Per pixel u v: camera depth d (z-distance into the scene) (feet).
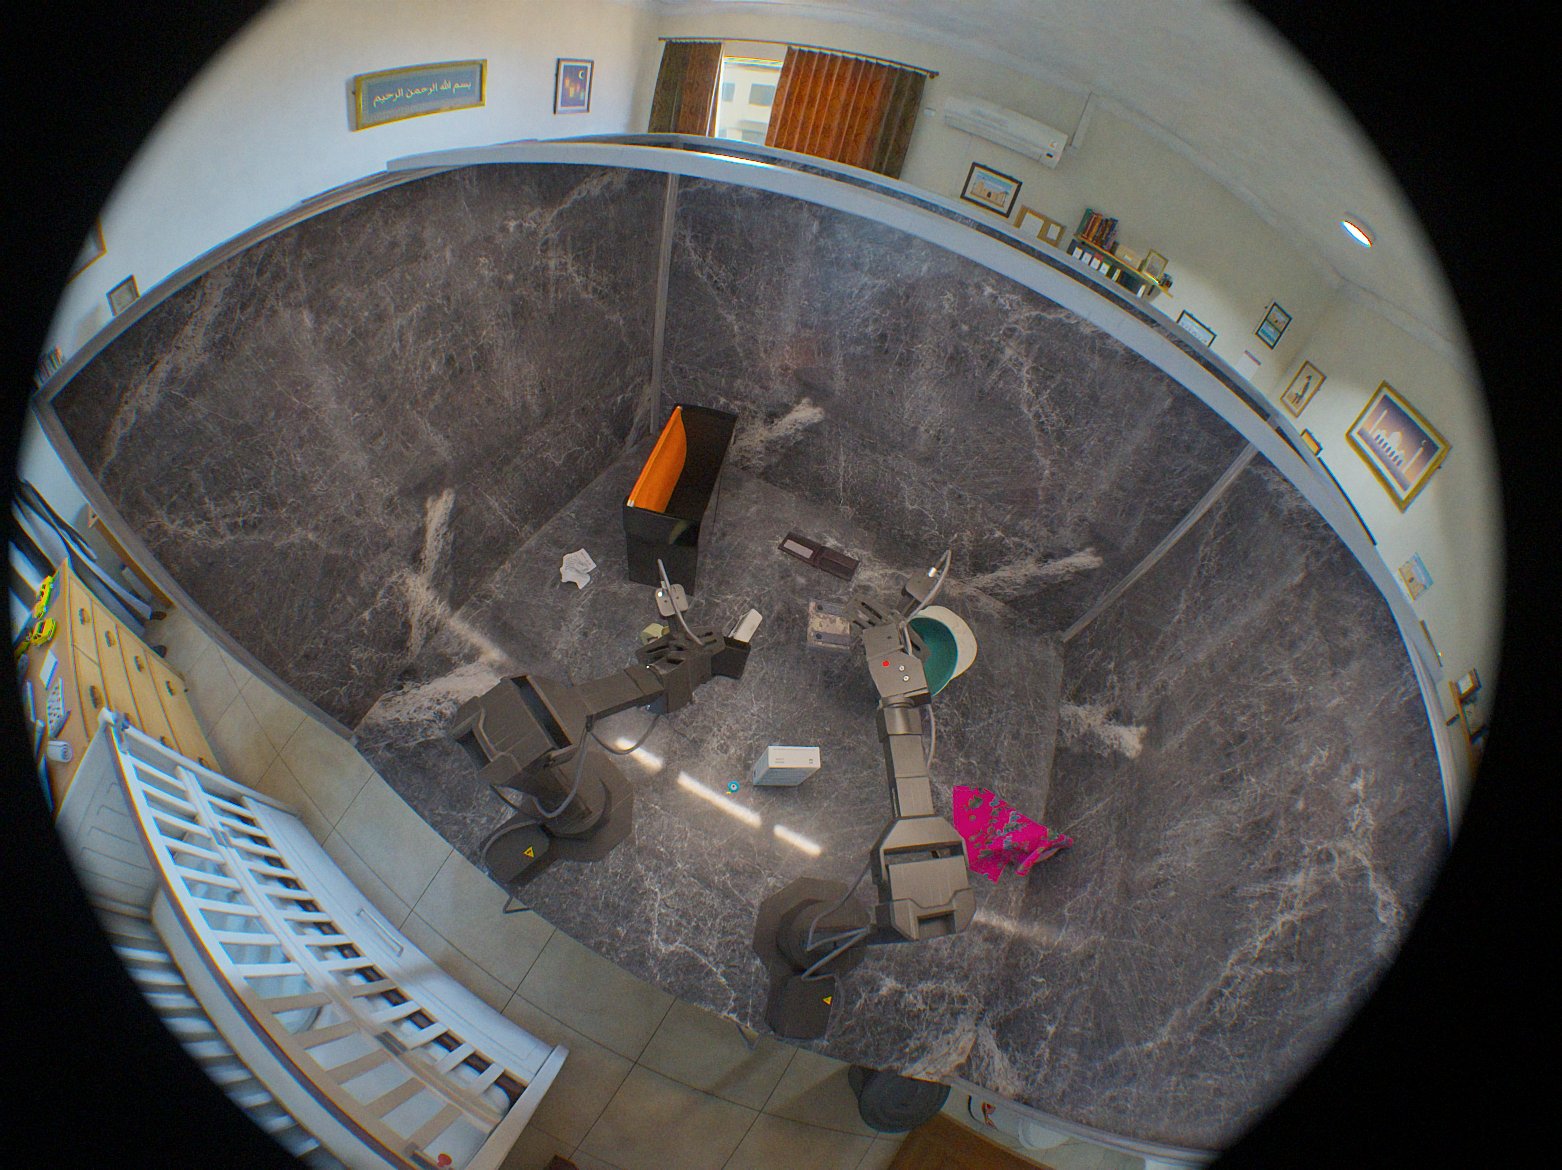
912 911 1.184
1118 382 2.325
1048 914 2.101
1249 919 0.847
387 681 2.539
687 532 2.860
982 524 3.584
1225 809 1.330
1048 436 2.832
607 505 3.875
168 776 1.544
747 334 3.403
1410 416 2.689
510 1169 1.652
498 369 2.393
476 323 2.060
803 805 2.699
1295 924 0.617
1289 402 6.817
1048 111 6.507
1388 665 0.688
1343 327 4.507
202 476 0.983
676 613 2.396
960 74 6.777
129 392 0.538
